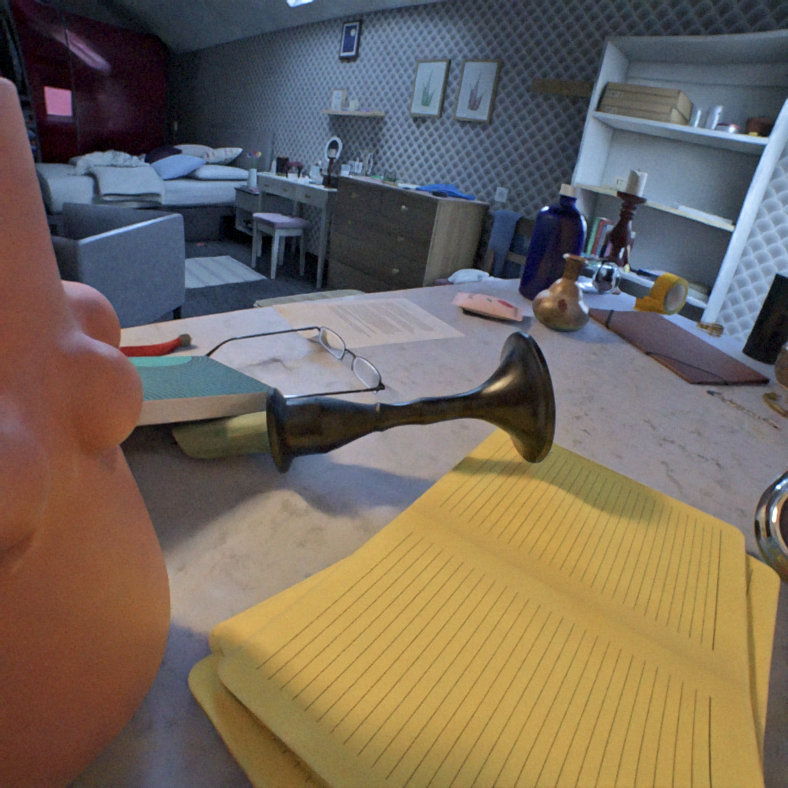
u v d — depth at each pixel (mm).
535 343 303
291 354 484
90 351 107
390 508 306
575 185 2074
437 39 2746
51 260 102
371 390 412
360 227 3001
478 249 2914
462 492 304
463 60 2631
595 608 230
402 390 454
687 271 2036
